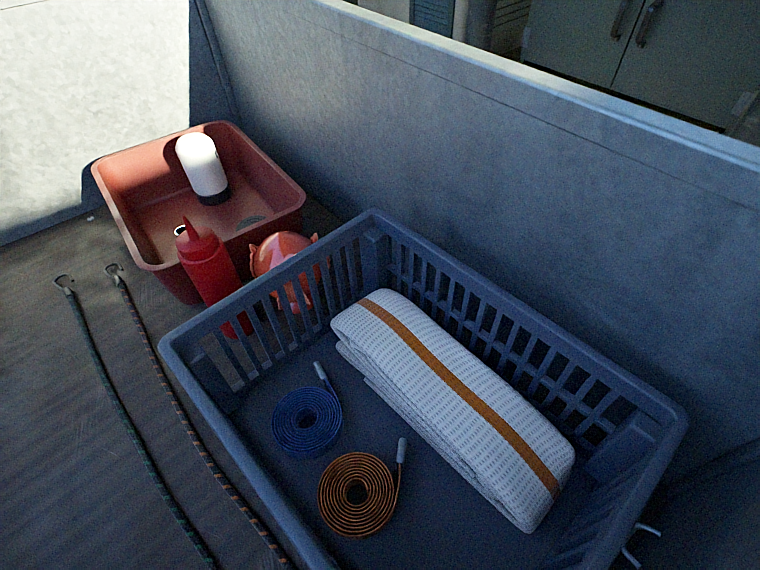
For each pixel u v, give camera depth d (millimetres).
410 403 454
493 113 378
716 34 1294
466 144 424
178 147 712
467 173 445
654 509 441
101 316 631
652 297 350
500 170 407
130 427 507
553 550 397
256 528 433
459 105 404
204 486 467
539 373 443
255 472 313
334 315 579
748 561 243
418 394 442
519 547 414
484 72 361
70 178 751
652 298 351
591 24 1547
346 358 557
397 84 456
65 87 672
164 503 457
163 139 759
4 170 683
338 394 529
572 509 435
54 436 510
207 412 346
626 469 388
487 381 450
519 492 387
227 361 574
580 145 329
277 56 628
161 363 574
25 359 584
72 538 437
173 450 495
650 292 349
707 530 316
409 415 487
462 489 451
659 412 347
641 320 371
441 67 395
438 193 502
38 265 707
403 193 561
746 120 1180
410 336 484
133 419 521
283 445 472
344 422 504
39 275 691
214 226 756
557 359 493
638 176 306
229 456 489
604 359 369
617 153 310
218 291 515
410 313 505
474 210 468
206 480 471
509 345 456
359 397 526
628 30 1467
